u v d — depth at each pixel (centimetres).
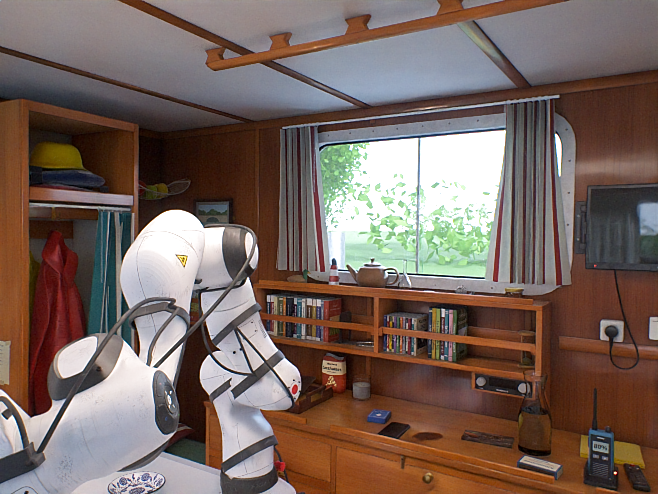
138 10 134.8
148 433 55.7
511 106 195.6
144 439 55.6
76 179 218.1
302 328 236.0
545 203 193.3
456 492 166.0
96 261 219.1
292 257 247.4
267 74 186.1
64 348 64.0
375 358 231.4
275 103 227.2
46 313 213.9
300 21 139.6
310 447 193.8
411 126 221.0
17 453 51.9
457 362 197.3
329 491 190.3
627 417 182.8
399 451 174.4
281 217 249.8
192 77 191.4
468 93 207.5
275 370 111.4
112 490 134.2
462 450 173.0
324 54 164.6
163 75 189.7
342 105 229.0
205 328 283.1
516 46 156.2
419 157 223.5
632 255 173.4
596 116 186.3
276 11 133.6
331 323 223.3
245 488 114.4
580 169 189.1
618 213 175.2
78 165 224.0
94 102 231.8
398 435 182.3
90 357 60.6
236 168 270.7
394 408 213.1
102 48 163.3
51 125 229.7
